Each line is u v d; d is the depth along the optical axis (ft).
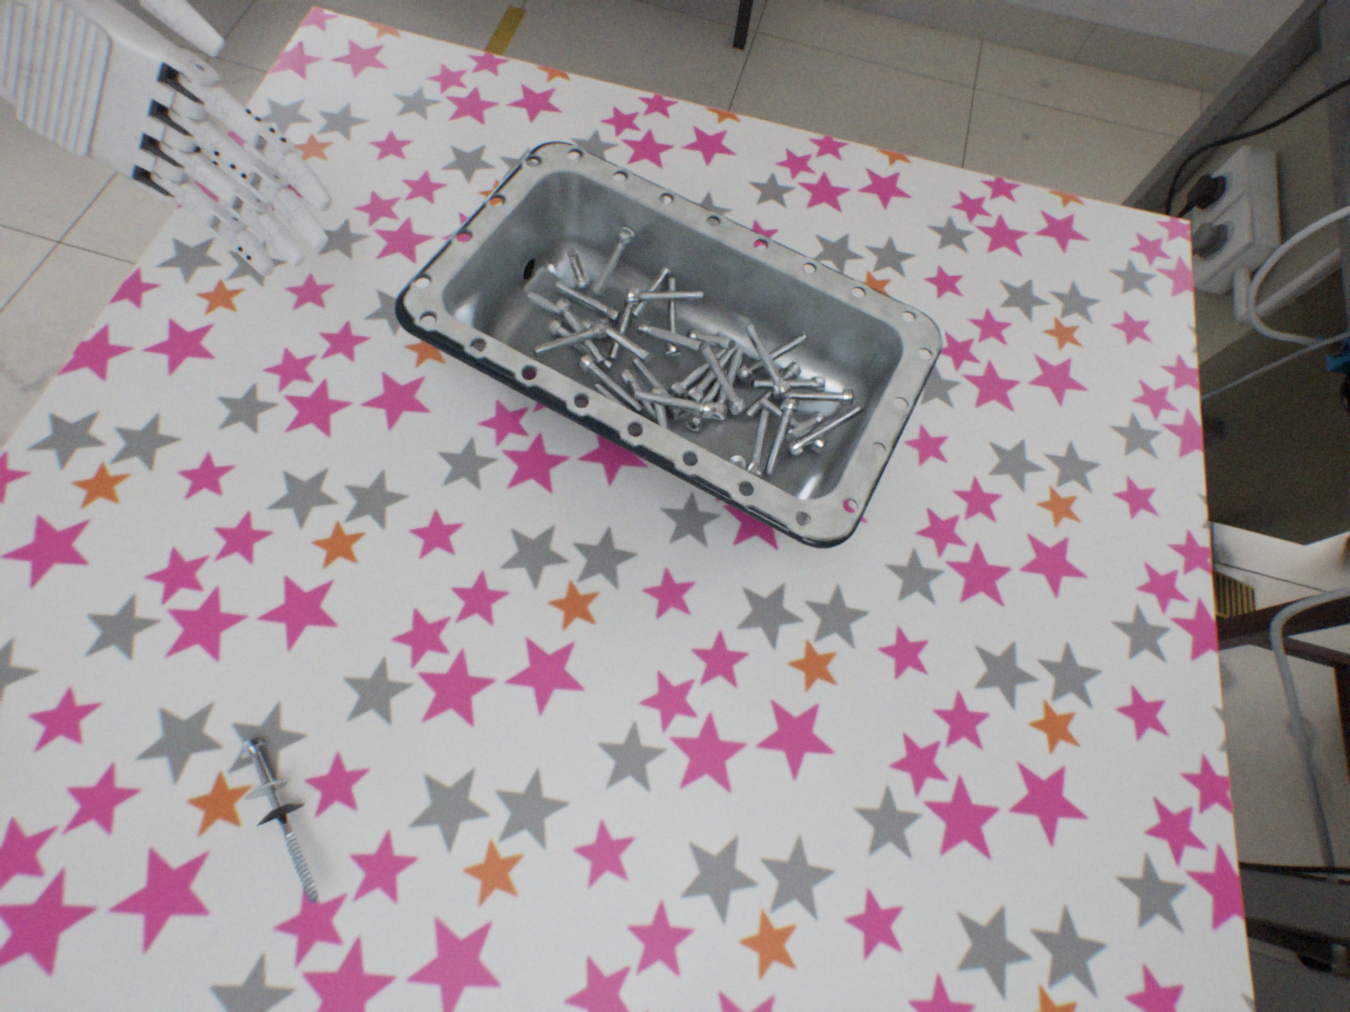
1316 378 3.122
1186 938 1.365
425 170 1.933
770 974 1.281
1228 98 3.379
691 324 1.802
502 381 1.409
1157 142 6.029
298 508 1.538
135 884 1.255
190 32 1.040
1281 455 3.626
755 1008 1.260
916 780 1.431
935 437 1.744
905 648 1.533
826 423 1.632
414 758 1.367
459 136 1.991
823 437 1.661
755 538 1.602
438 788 1.351
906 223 2.008
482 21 5.910
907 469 1.703
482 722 1.403
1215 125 3.473
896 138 5.798
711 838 1.358
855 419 1.697
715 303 1.763
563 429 1.666
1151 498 1.730
